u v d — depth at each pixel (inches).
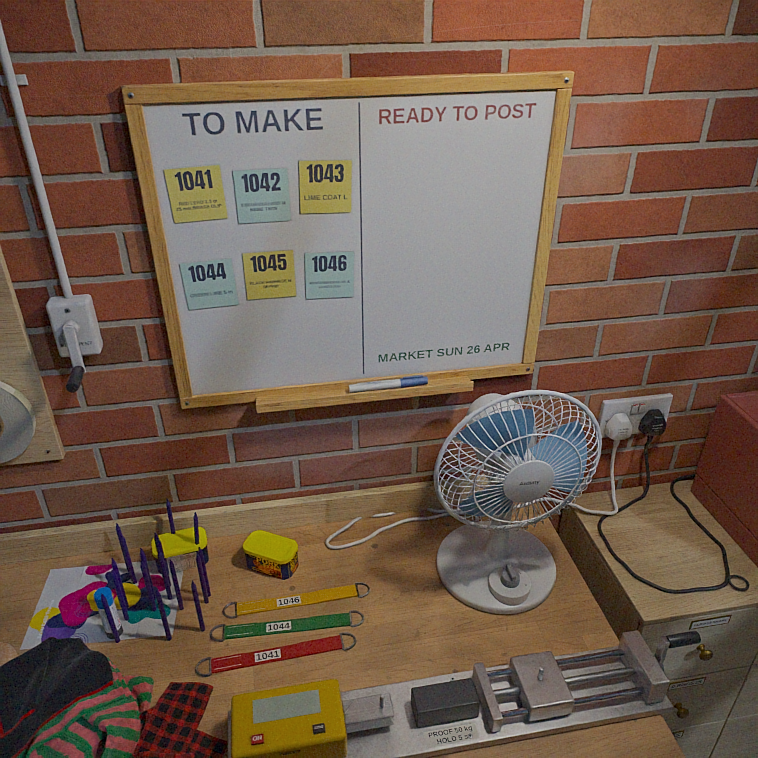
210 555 48.65
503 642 42.24
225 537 50.18
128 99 34.33
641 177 42.19
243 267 40.27
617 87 39.01
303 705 35.93
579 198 42.18
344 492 50.83
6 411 41.20
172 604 44.91
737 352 50.99
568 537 55.23
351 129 37.25
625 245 44.50
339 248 40.72
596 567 50.70
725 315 48.97
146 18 33.15
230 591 45.83
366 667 40.80
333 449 48.97
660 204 43.39
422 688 37.43
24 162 35.53
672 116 40.49
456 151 38.92
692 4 37.36
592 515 53.04
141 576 47.00
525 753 36.28
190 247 39.08
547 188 40.83
